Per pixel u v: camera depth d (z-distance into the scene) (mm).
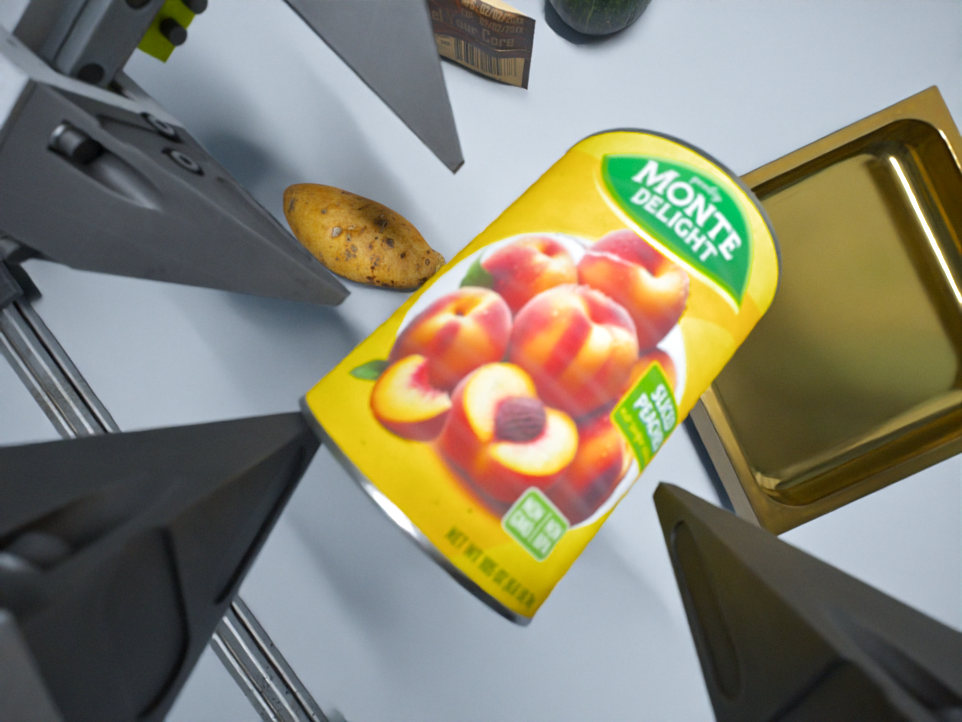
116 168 87
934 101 241
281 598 292
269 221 110
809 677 52
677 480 286
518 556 75
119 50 92
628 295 84
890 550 283
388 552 291
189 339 294
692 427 286
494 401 76
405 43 85
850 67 284
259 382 293
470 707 289
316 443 90
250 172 294
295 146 293
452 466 72
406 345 84
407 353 83
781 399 267
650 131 99
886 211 266
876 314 266
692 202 90
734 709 62
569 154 112
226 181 107
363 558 291
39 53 86
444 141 96
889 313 266
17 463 51
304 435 82
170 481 54
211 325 294
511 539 74
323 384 90
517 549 75
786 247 267
